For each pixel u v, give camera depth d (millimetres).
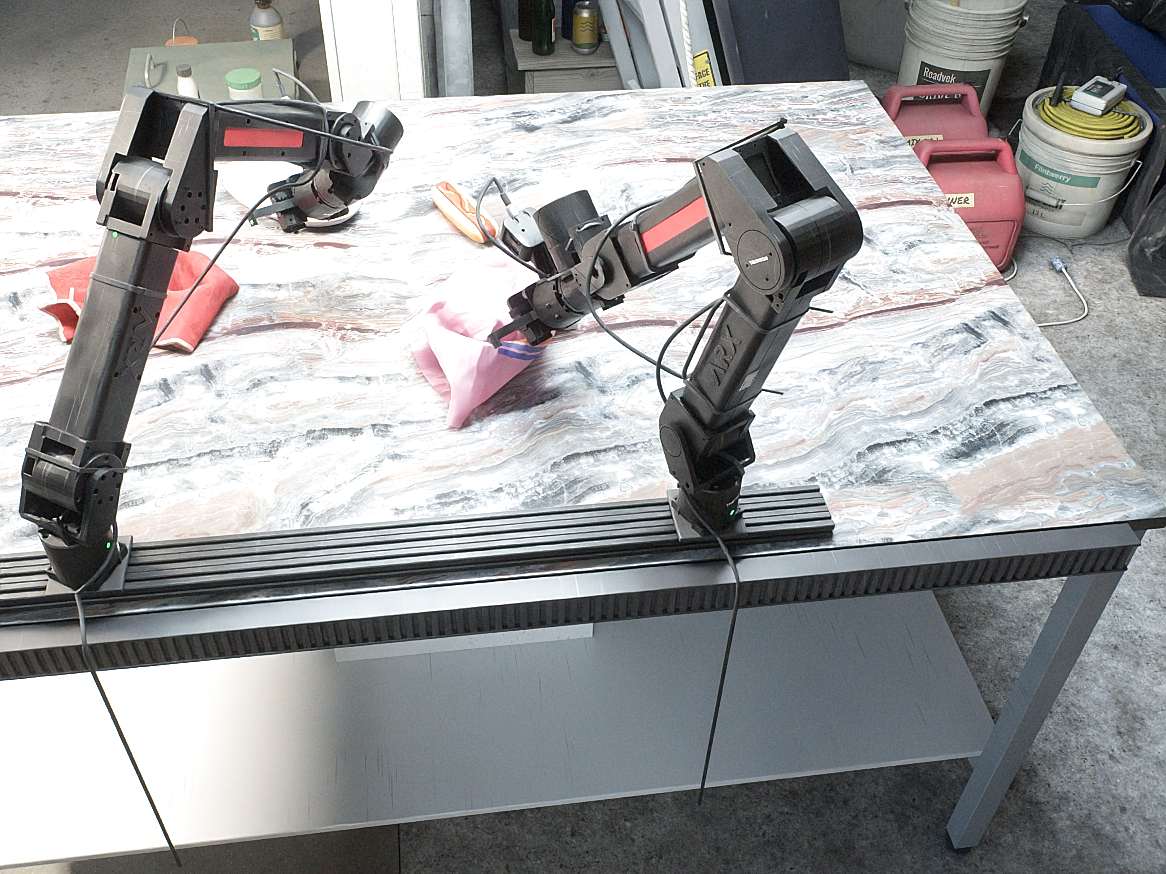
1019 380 1375
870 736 1616
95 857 1465
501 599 1113
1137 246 2931
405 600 1110
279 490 1210
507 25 3290
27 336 1391
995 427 1312
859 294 1498
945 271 1541
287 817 1504
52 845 1468
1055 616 1376
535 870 1698
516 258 1160
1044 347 1424
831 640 1738
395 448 1262
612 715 1631
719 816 1769
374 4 2049
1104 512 1216
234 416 1294
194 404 1307
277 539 1133
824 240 866
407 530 1146
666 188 1683
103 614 1085
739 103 1887
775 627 1753
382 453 1255
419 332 1416
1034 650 1433
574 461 1254
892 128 1836
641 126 1821
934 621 1769
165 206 988
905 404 1337
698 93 1910
